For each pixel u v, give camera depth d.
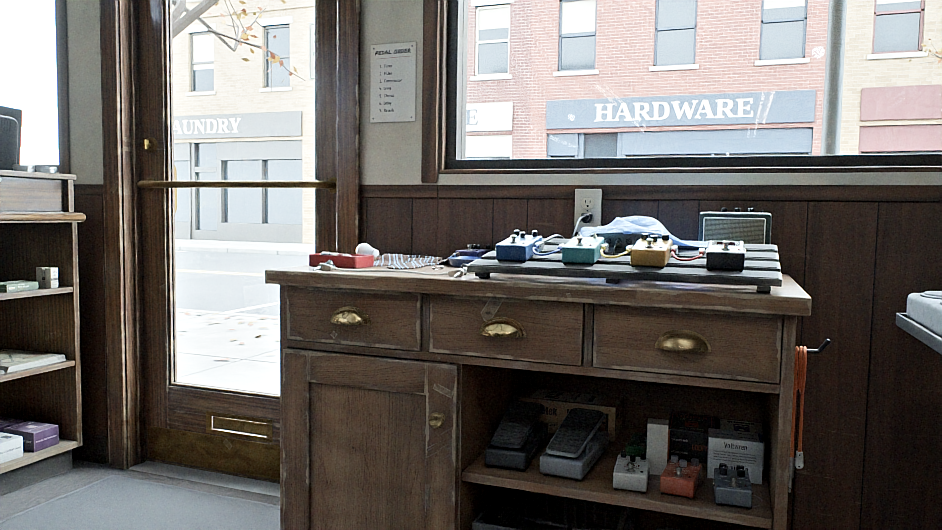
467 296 1.482
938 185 1.621
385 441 1.563
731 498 1.364
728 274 1.299
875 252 1.675
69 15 2.508
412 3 2.047
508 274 1.597
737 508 1.361
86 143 2.517
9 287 2.258
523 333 1.442
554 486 1.458
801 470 1.759
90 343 2.570
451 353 1.503
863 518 1.717
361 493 1.593
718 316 1.310
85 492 2.299
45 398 2.527
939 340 1.097
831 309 1.714
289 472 1.648
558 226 1.937
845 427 1.719
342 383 1.583
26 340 2.543
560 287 1.384
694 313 1.324
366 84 2.115
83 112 2.513
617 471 1.445
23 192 2.258
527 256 1.466
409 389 1.525
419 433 1.532
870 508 1.711
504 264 1.460
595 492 1.429
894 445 1.684
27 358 2.393
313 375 1.609
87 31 2.483
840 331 1.710
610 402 1.799
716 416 1.801
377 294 1.556
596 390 1.906
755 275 1.284
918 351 1.655
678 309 1.334
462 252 1.888
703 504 1.377
